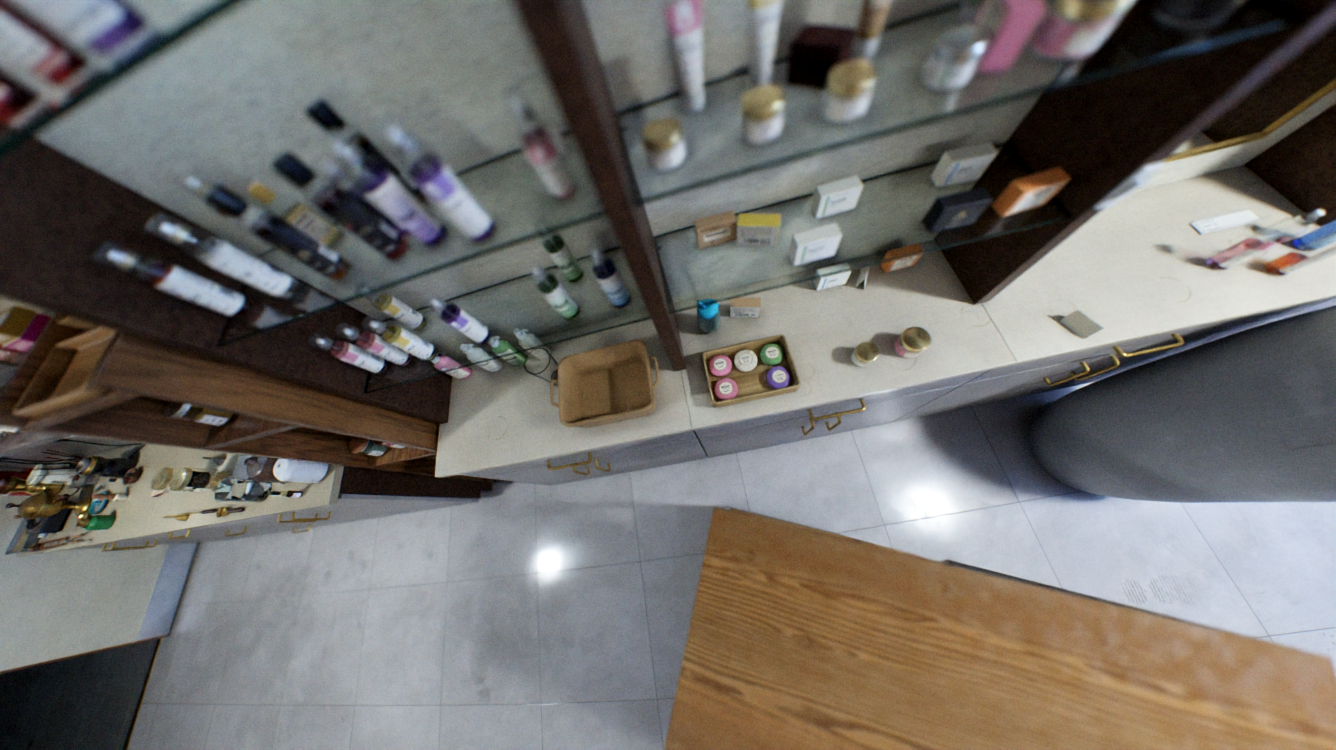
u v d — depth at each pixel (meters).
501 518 1.890
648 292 0.646
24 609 1.669
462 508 1.969
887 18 0.480
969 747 0.519
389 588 1.893
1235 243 0.787
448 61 0.459
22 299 0.426
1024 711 0.518
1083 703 0.504
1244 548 1.148
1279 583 1.094
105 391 0.542
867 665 0.589
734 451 1.581
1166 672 0.493
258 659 1.921
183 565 2.269
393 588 1.887
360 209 0.475
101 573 1.933
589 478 1.737
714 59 0.505
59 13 0.257
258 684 1.863
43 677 2.276
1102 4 0.339
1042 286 0.864
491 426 1.109
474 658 1.652
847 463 1.588
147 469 1.424
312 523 1.816
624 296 0.741
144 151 0.487
